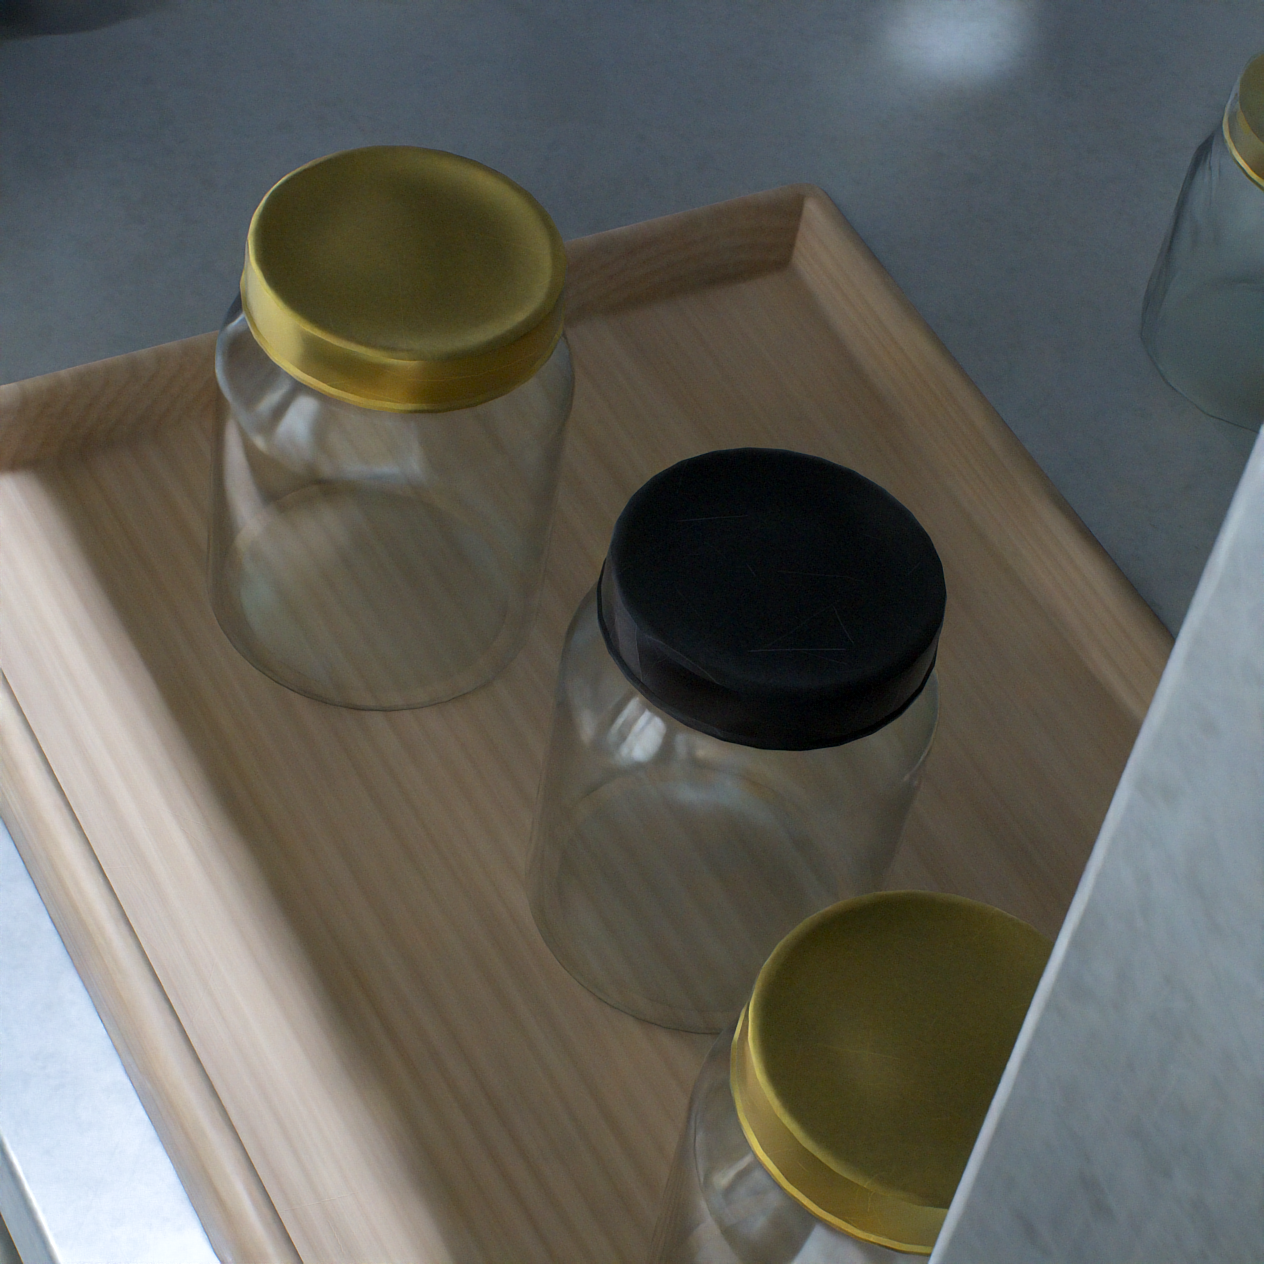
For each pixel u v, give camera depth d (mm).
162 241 812
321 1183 632
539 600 741
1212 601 195
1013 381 824
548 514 759
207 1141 610
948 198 868
